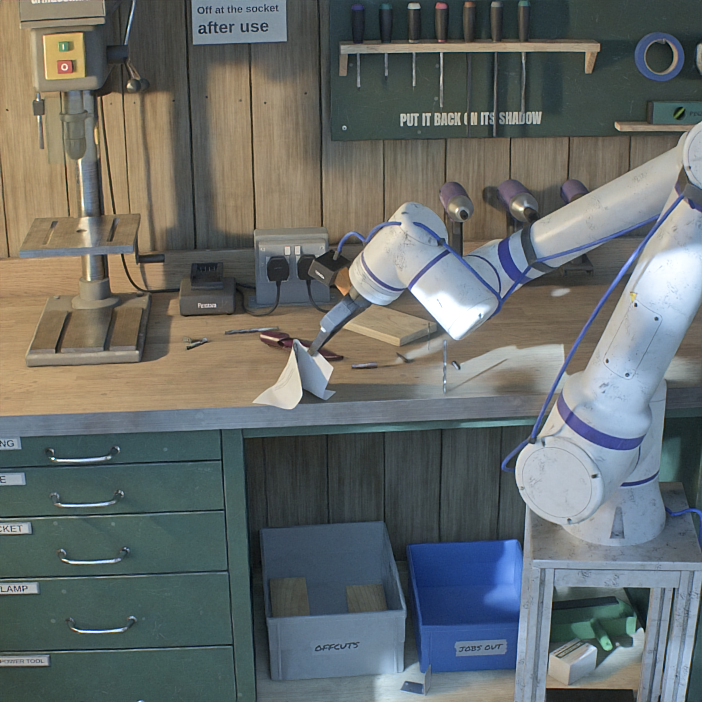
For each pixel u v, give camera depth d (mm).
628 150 3088
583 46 2899
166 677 2745
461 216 2860
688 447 2783
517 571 3224
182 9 2888
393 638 2918
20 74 2913
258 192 3061
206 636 2713
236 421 2499
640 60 2930
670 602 2638
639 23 2953
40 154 2986
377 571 3309
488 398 2521
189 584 2663
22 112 2946
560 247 2221
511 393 2532
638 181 2107
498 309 2270
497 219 3130
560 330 2836
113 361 2685
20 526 2584
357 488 3368
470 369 2643
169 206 3057
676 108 3035
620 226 2157
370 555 3290
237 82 2961
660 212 2123
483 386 2565
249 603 2690
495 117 2976
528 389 2548
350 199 3084
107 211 3049
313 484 3355
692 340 2775
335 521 3399
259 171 3043
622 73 2995
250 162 3034
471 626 2903
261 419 2502
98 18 2487
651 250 1978
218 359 2707
